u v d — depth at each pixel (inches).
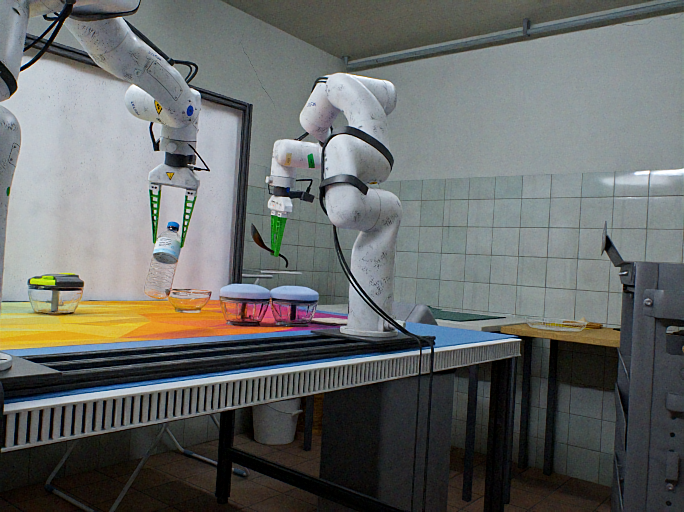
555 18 123.33
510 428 102.18
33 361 32.90
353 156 48.94
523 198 126.55
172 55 115.83
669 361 59.01
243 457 92.15
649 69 112.86
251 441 128.68
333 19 130.62
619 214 114.82
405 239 143.65
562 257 120.95
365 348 47.22
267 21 133.92
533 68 126.53
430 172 140.39
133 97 46.44
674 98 110.06
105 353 36.07
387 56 149.45
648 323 59.69
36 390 28.02
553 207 122.55
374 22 130.91
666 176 110.23
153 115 46.18
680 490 58.25
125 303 78.49
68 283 59.82
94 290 80.59
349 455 85.96
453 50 138.28
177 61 44.42
